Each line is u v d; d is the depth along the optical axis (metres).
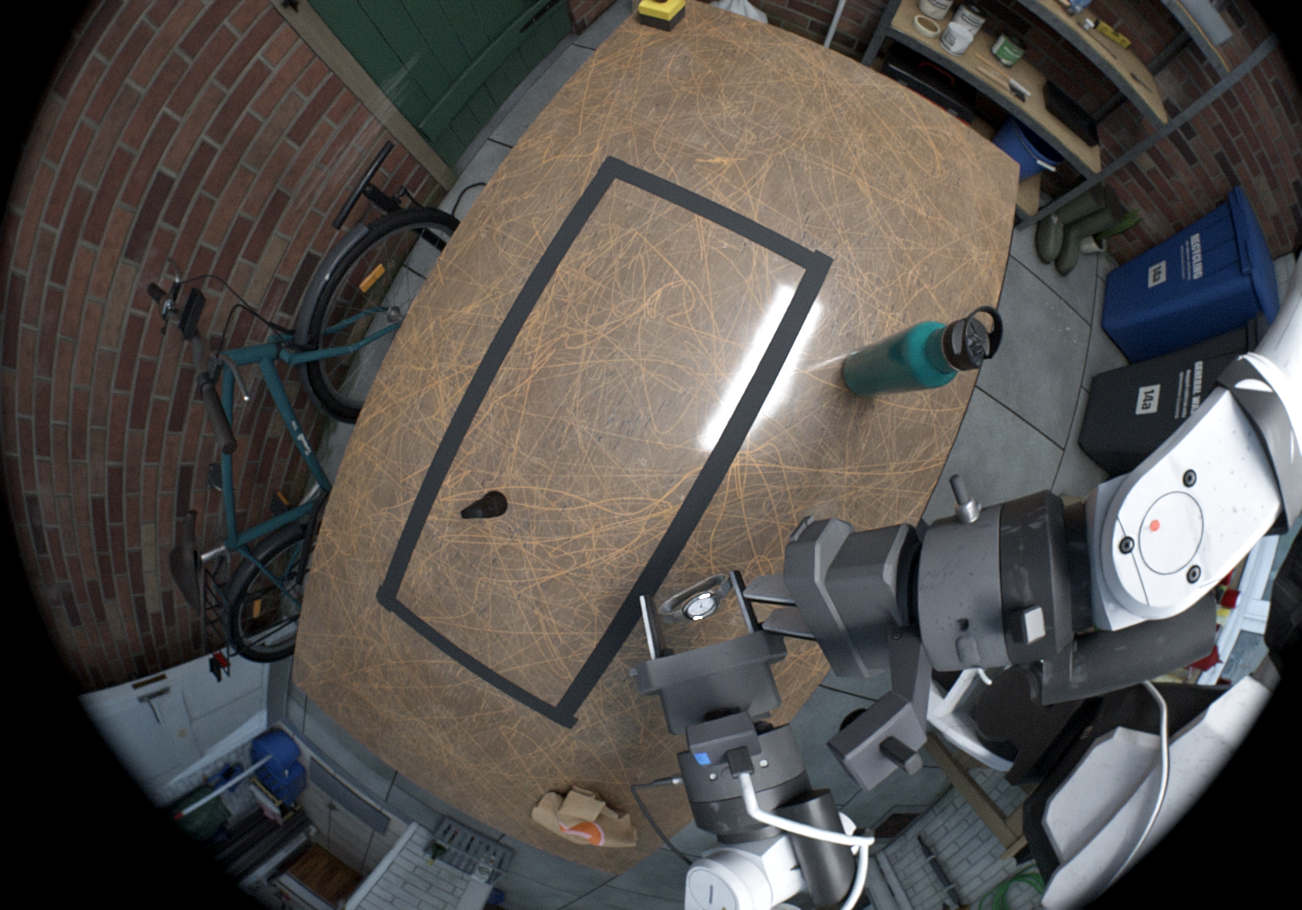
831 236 0.606
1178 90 0.463
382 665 0.515
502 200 0.627
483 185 1.439
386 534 0.553
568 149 0.637
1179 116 0.421
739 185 0.621
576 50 1.533
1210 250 0.616
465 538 0.552
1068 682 0.089
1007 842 0.333
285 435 1.110
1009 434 1.262
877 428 0.564
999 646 0.119
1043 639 0.104
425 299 0.606
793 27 1.468
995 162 0.627
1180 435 0.075
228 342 0.764
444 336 0.596
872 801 1.025
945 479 1.249
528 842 0.444
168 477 0.590
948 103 1.157
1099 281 1.339
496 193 0.629
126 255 0.343
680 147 0.633
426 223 0.942
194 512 0.475
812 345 0.583
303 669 0.504
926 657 0.145
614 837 0.405
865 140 0.632
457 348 0.593
